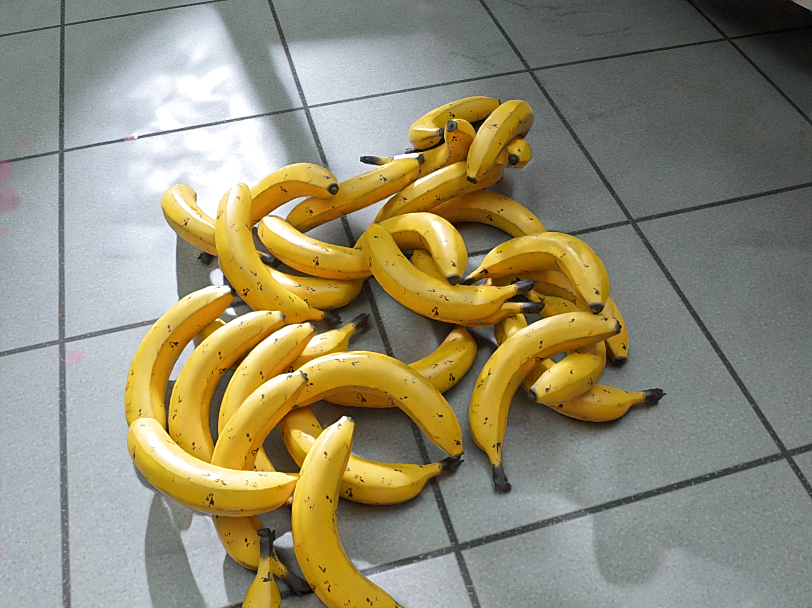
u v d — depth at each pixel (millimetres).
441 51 1081
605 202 885
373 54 1077
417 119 983
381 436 694
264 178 831
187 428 661
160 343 704
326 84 1032
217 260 830
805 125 977
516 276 779
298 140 958
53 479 667
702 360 745
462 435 694
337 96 1015
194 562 621
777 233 854
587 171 919
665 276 814
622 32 1113
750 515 643
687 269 820
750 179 911
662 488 660
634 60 1068
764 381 729
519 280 772
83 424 702
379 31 1115
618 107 999
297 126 976
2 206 886
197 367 676
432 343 759
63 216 875
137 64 1067
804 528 635
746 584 606
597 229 858
